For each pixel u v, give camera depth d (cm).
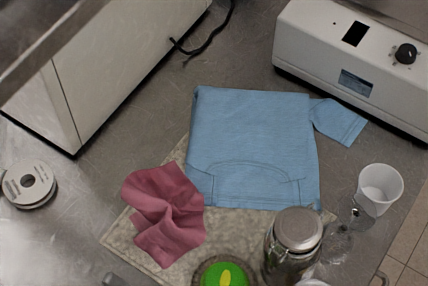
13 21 42.8
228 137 103.8
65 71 87.1
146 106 108.5
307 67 106.5
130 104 108.7
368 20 100.9
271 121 105.4
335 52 99.3
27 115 99.8
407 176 100.7
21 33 42.2
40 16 43.1
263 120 105.6
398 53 95.5
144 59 106.6
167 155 103.1
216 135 103.8
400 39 98.7
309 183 99.3
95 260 93.3
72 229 96.1
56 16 43.0
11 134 105.5
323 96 109.4
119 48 97.2
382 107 102.6
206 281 86.1
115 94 103.7
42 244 94.8
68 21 43.6
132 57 102.4
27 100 94.2
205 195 98.0
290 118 105.2
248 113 106.2
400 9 102.3
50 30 42.4
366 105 104.7
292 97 106.6
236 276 86.3
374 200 90.7
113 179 100.7
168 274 91.6
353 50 97.5
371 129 105.6
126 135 105.3
